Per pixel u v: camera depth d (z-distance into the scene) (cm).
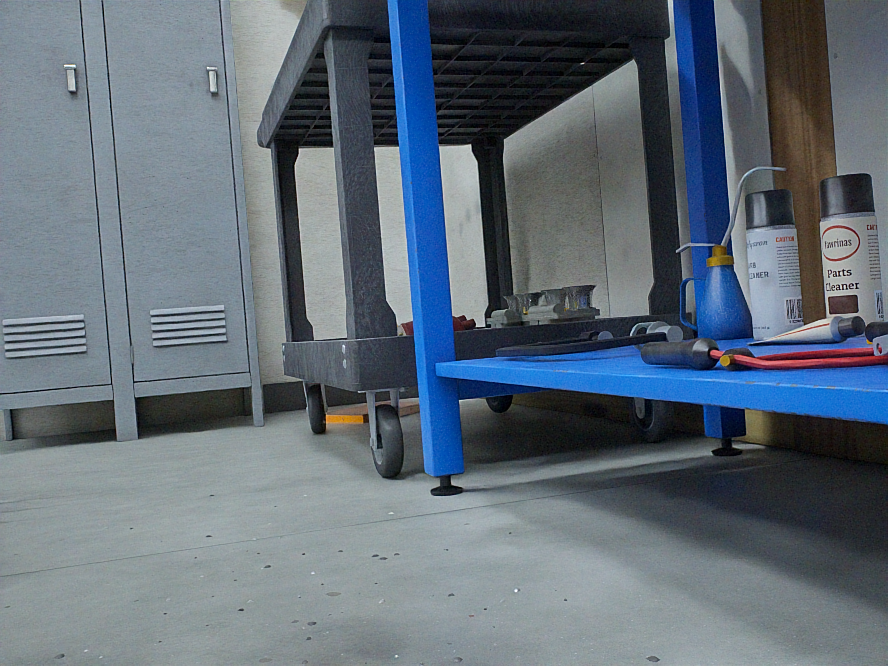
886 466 128.4
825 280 111.6
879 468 127.3
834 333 97.5
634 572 86.2
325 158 314.1
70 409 287.7
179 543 114.5
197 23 256.5
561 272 226.4
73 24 246.4
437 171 132.2
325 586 89.7
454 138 244.7
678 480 130.1
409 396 321.6
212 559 104.6
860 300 108.2
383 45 160.0
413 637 72.9
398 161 322.1
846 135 130.0
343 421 250.2
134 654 74.1
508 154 253.9
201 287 255.9
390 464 148.2
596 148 203.4
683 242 172.7
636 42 162.2
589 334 128.1
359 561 98.4
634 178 188.4
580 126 210.1
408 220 133.5
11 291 240.8
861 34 125.8
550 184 228.5
